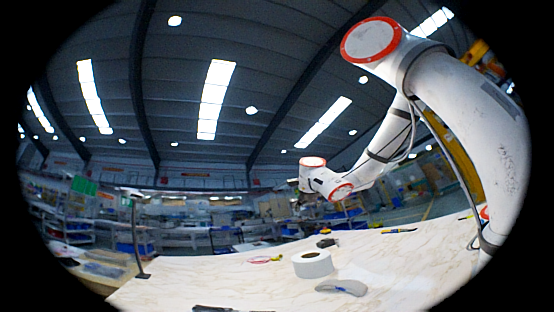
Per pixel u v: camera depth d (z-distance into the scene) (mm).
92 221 1173
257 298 180
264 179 14238
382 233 569
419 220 1539
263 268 439
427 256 158
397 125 230
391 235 489
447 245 142
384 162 277
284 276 336
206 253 2108
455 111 60
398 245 340
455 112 61
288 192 12729
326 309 94
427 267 108
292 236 2630
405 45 67
